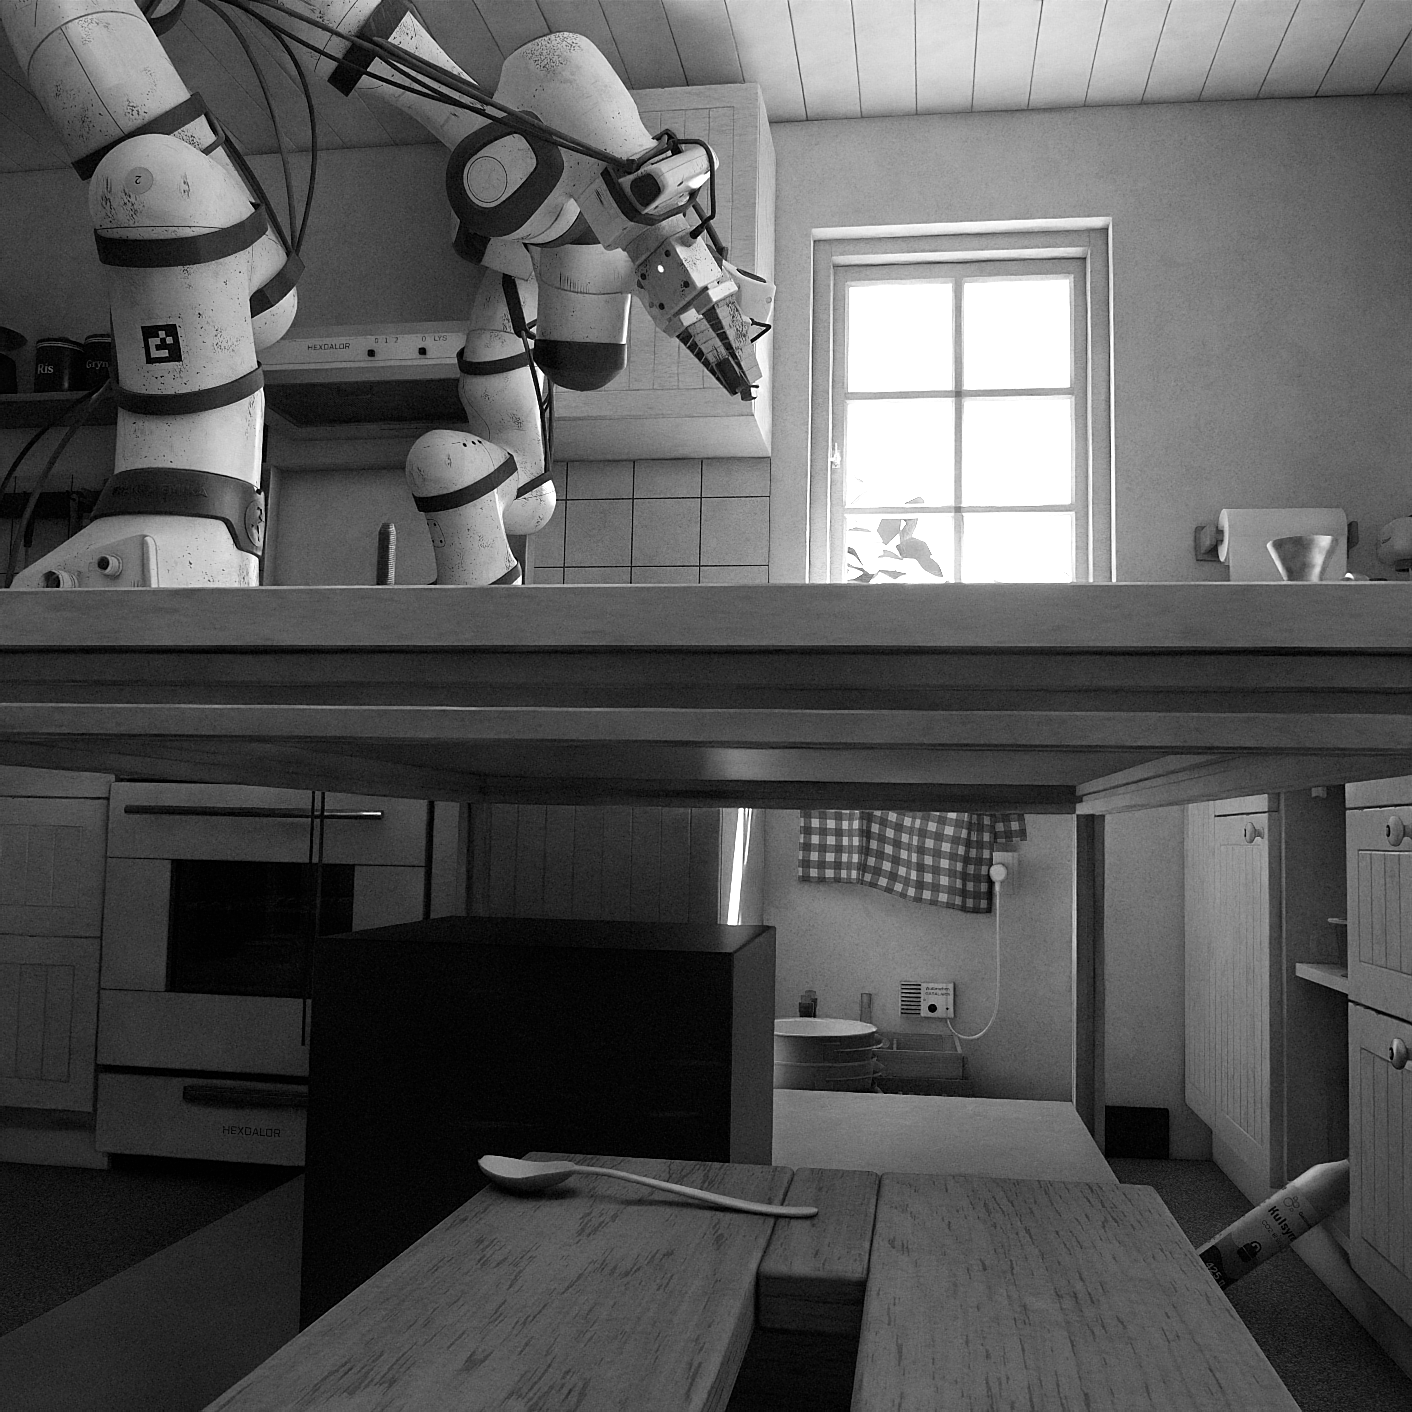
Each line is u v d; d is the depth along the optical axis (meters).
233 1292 1.156
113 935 2.442
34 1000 2.467
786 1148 1.752
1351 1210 1.680
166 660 0.695
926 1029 2.859
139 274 1.025
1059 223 2.993
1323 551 1.889
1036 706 0.640
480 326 1.827
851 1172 0.520
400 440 3.153
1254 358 2.880
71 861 2.480
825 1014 2.893
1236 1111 2.310
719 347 1.246
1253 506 2.854
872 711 0.642
